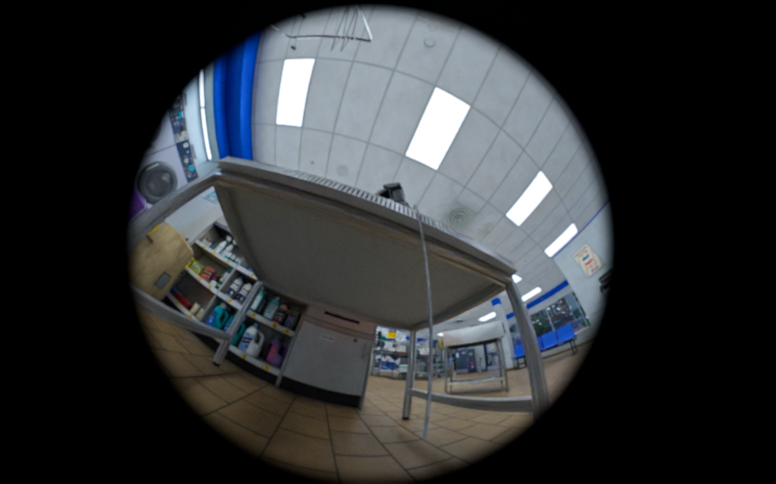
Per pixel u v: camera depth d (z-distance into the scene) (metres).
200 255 1.026
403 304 0.714
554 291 3.271
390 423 0.440
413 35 0.650
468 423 0.333
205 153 1.817
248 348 0.662
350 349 0.907
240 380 0.409
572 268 1.288
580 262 1.124
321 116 1.688
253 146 2.062
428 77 1.081
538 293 3.769
